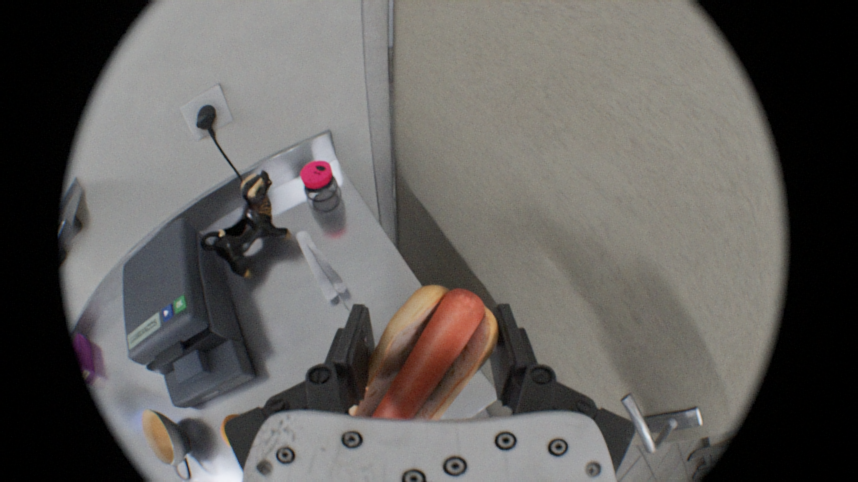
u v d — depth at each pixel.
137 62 0.145
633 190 0.206
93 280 0.272
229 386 0.322
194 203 0.430
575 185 0.271
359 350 0.111
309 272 0.462
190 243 0.333
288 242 0.489
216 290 0.368
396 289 0.457
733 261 0.114
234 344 0.340
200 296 0.303
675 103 0.125
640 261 0.225
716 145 0.104
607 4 0.121
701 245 0.150
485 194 0.440
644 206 0.200
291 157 0.521
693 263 0.162
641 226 0.211
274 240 0.489
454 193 0.531
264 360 0.376
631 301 0.252
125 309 0.234
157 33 0.140
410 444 0.056
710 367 0.144
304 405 0.083
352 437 0.056
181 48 0.207
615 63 0.157
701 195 0.137
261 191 0.402
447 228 0.632
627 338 0.271
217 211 0.488
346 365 0.098
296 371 0.374
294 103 0.447
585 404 0.077
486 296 0.603
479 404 0.368
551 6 0.171
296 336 0.403
